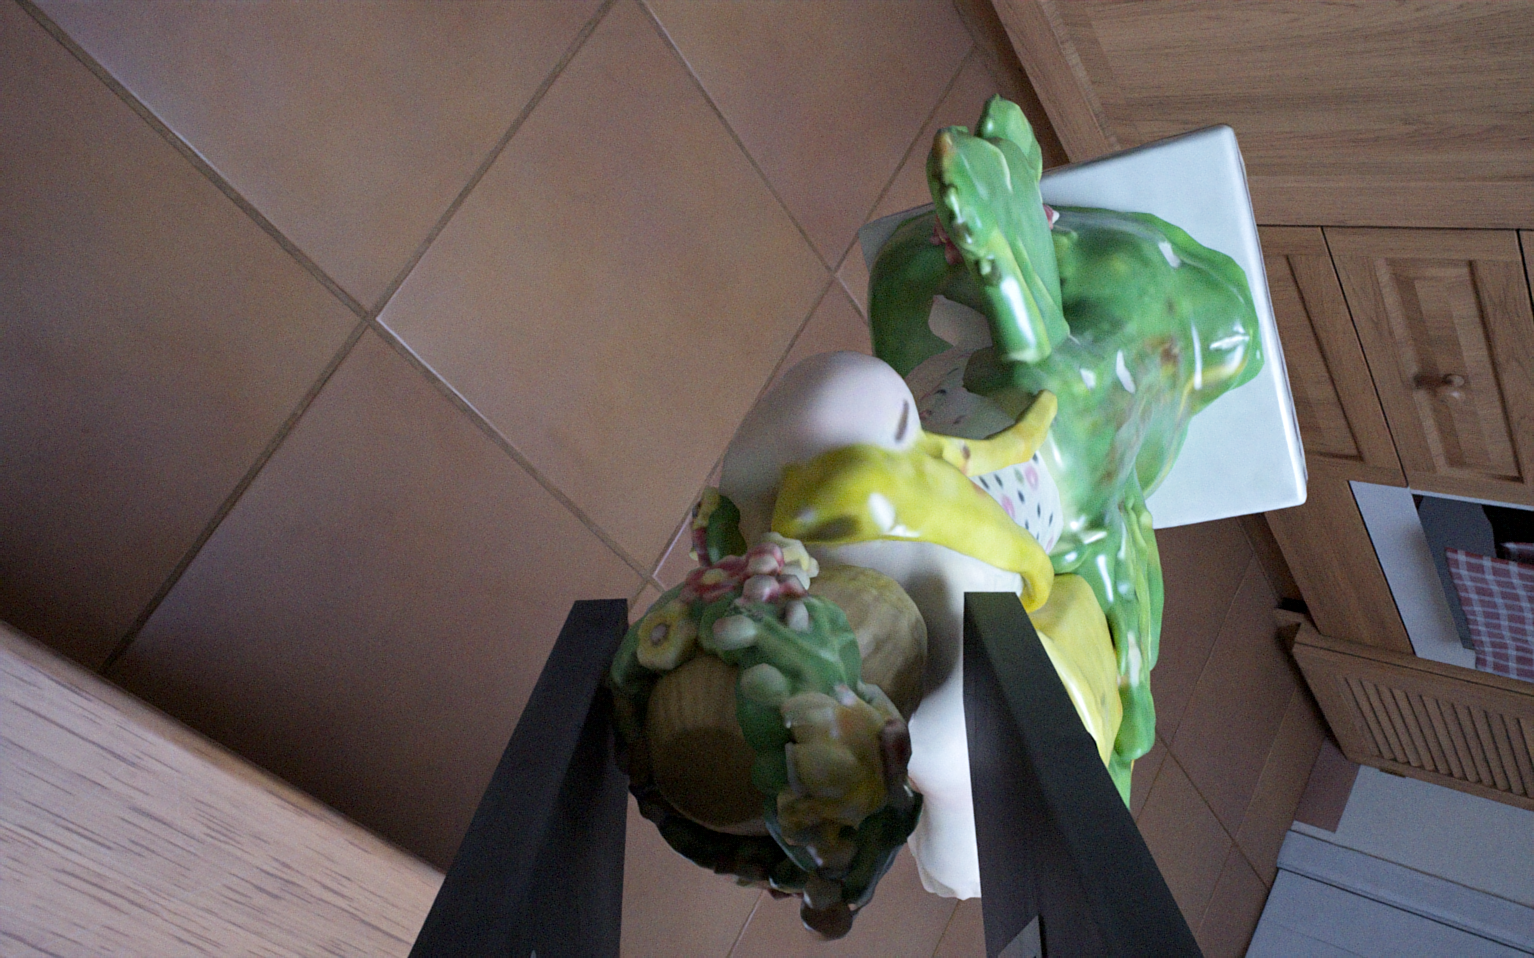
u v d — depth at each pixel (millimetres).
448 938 67
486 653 1223
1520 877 2493
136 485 975
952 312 186
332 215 1054
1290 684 2642
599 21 1214
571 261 1228
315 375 1063
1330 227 1497
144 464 977
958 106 1610
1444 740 2469
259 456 1041
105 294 941
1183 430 204
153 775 239
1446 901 2522
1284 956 2622
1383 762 2681
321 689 1107
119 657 985
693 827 102
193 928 249
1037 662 101
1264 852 2671
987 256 149
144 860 240
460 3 1109
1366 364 1668
